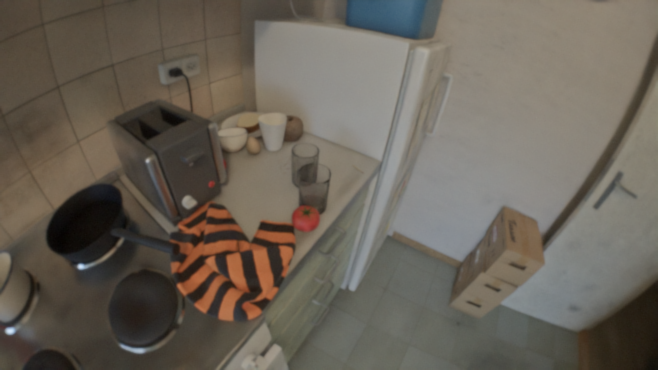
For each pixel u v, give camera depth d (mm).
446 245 1491
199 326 335
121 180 565
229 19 694
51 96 328
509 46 791
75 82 372
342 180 670
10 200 284
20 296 220
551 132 858
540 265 866
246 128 777
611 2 443
